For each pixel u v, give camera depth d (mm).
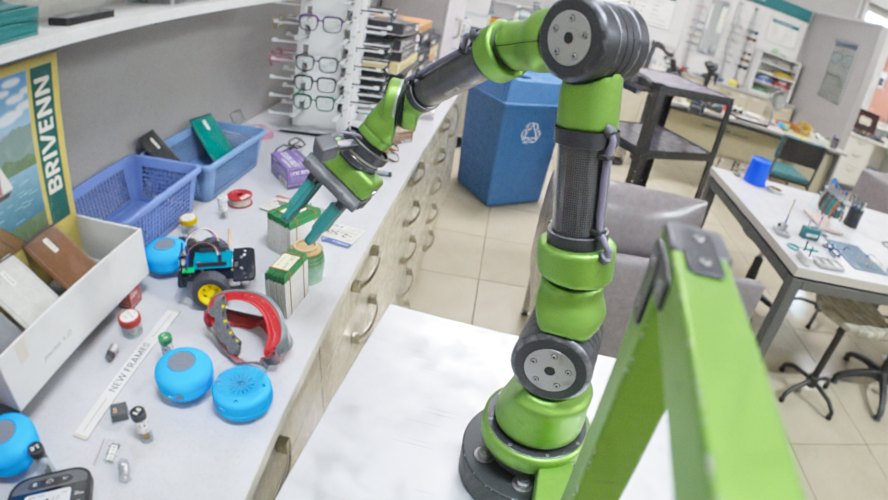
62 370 527
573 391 519
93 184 782
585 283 473
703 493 121
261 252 918
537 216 3390
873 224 2533
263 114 1573
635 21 412
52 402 479
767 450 132
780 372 2476
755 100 6051
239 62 1349
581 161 443
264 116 1558
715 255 234
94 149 794
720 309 196
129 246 644
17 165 487
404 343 803
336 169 616
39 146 527
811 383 2289
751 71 6141
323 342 884
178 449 515
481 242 2908
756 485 121
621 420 285
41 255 540
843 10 5901
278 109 1647
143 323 663
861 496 1805
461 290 2453
